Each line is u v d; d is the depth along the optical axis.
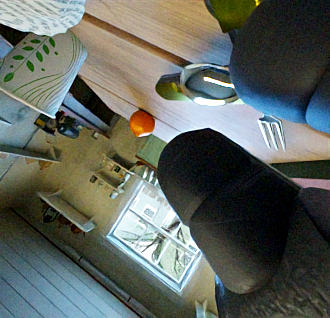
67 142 2.596
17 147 1.934
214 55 0.106
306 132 0.122
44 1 0.075
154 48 0.138
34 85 0.178
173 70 0.146
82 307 1.670
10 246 1.826
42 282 1.669
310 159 0.150
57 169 2.571
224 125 0.185
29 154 1.964
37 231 2.201
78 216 2.271
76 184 2.497
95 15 0.139
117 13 0.122
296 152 0.152
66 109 1.499
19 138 1.898
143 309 1.984
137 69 0.182
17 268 1.654
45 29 0.114
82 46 0.204
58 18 0.085
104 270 2.249
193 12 0.089
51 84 0.190
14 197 2.280
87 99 2.477
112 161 2.286
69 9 0.085
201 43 0.104
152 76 0.177
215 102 0.098
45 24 0.107
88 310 1.677
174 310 2.082
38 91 0.182
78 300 1.712
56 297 1.615
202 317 1.834
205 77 0.086
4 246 1.786
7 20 0.108
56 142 2.403
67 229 2.396
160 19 0.105
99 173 2.424
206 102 0.103
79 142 2.609
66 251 2.221
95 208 2.405
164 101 0.220
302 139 0.131
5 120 1.542
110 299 1.938
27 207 2.517
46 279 1.723
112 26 0.145
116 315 1.800
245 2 0.064
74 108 1.629
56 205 2.207
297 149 0.147
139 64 0.170
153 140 1.864
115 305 1.904
